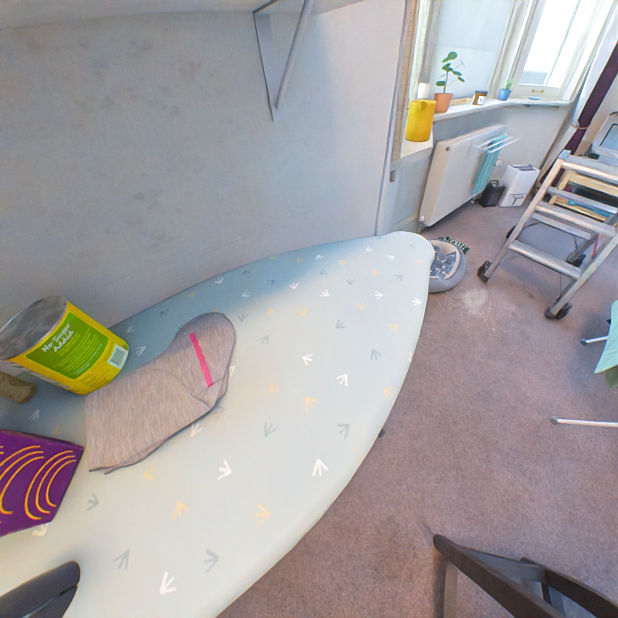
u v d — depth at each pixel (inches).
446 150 48.95
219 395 8.66
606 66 48.53
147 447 7.07
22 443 5.21
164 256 12.67
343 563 22.62
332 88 13.90
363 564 22.50
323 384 9.14
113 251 10.75
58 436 7.32
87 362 8.10
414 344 10.47
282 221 17.09
